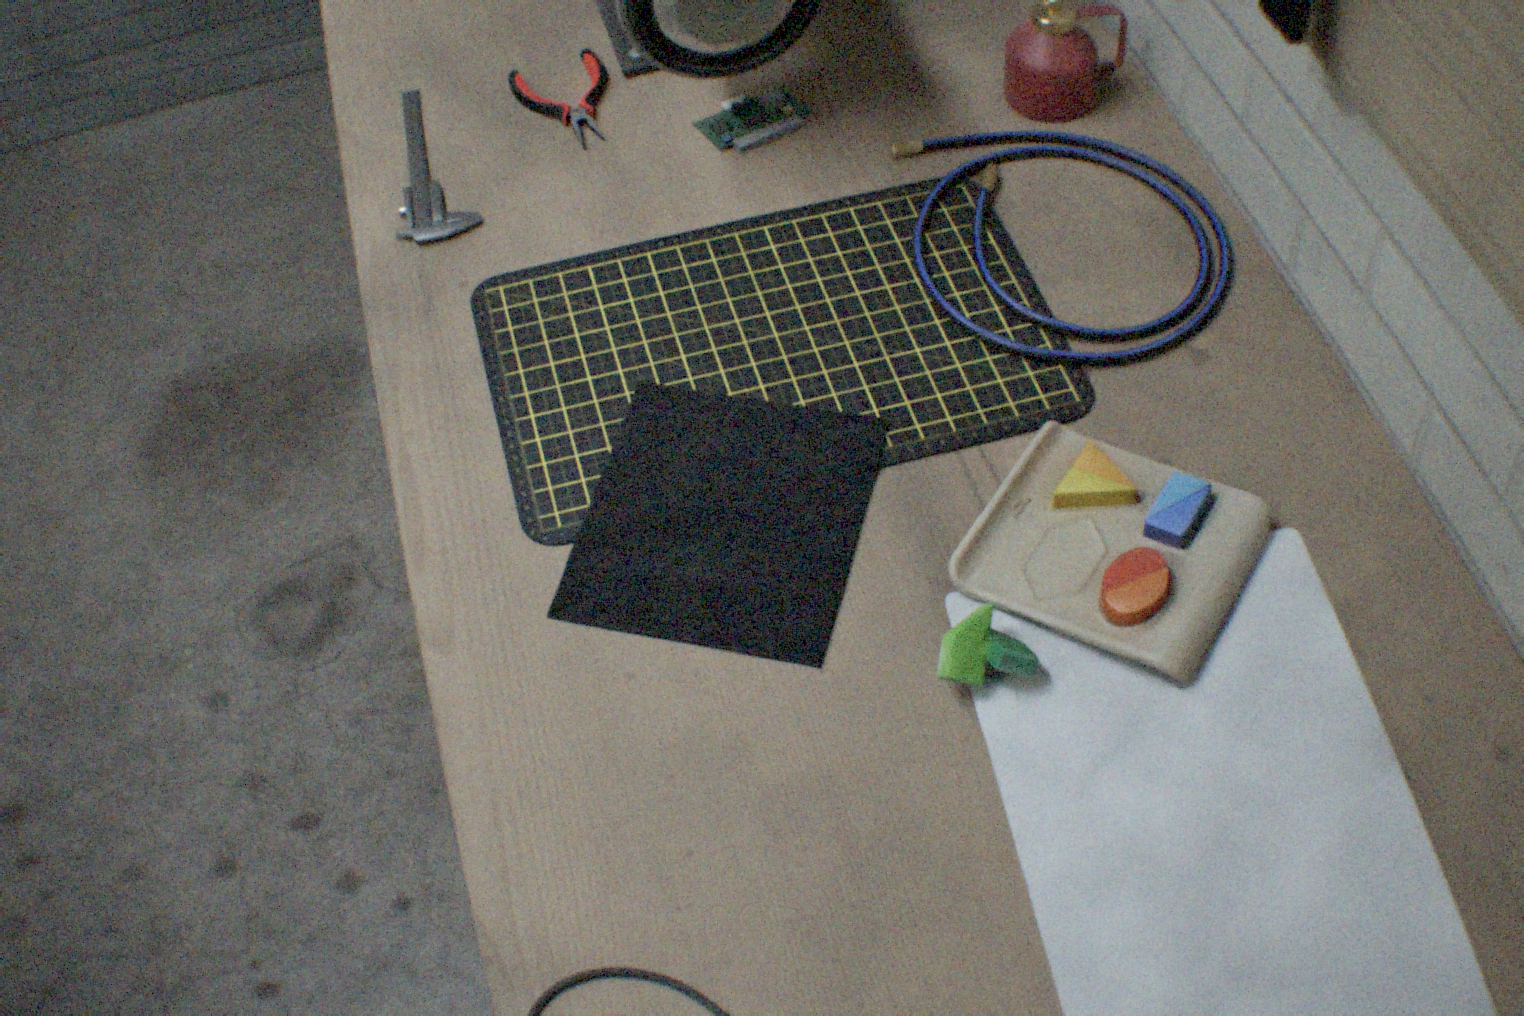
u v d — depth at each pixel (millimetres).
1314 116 1331
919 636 1241
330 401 2684
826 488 1325
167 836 2194
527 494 1343
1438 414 1249
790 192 1555
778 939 1096
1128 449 1340
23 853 2182
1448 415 1234
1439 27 1077
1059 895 1098
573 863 1140
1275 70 1376
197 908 2123
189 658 2381
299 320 2807
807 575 1277
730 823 1153
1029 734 1179
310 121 3154
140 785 2247
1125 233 1498
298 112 3175
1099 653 1218
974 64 1664
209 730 2301
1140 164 1551
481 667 1246
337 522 2526
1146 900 1091
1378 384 1335
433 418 1405
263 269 2895
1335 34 1221
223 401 2700
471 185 1590
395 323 1479
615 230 1536
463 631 1267
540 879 1133
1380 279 1291
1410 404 1290
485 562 1307
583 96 1642
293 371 2732
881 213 1526
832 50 1690
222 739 2290
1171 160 1559
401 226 1560
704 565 1287
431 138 1640
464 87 1689
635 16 1451
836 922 1101
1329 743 1155
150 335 2811
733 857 1136
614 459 1355
